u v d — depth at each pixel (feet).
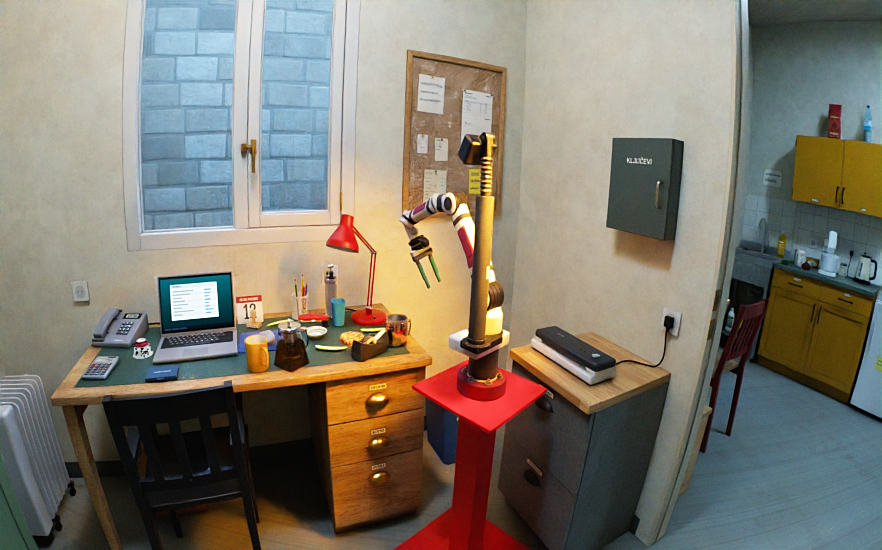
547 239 6.946
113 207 4.807
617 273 5.511
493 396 4.122
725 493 5.595
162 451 4.168
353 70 5.901
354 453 4.870
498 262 7.716
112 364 3.896
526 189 7.418
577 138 6.084
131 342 4.506
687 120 4.253
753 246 11.673
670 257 4.657
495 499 5.999
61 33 3.939
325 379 4.432
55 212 4.414
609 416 4.211
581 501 4.370
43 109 4.053
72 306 4.740
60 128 4.235
